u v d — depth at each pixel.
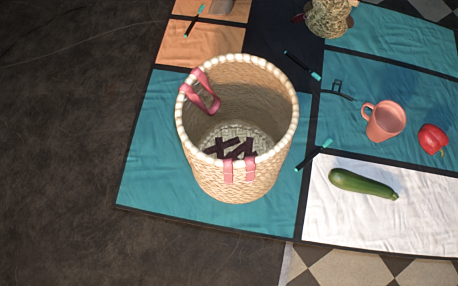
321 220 0.934
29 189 1.757
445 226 0.912
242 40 1.106
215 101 0.865
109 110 1.881
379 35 1.107
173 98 1.050
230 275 1.616
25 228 1.693
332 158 0.985
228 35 1.113
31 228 1.693
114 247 1.664
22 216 1.713
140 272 1.626
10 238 1.675
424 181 0.956
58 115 1.882
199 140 1.000
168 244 1.665
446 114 1.018
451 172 0.961
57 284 1.605
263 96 0.869
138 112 1.040
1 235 1.679
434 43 1.100
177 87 1.061
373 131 0.937
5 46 2.056
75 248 1.662
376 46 1.094
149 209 0.954
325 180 0.966
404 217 0.927
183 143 0.785
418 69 1.067
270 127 0.957
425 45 1.097
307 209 0.944
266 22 1.126
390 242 0.908
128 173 0.985
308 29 1.115
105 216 1.710
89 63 1.976
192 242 1.666
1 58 2.027
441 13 2.061
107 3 2.111
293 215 0.940
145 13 2.072
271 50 1.092
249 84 0.849
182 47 1.103
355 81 1.055
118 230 1.689
